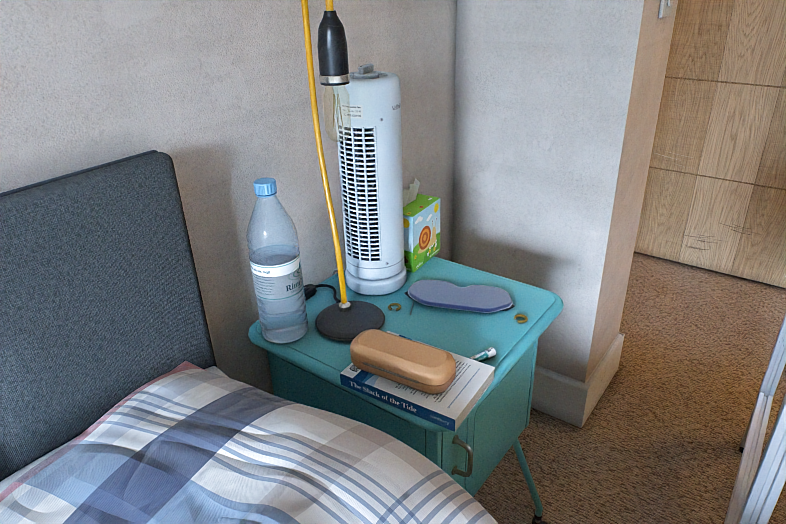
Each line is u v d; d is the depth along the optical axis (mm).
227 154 976
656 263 2569
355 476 536
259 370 1179
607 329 1686
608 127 1309
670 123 2352
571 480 1507
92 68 760
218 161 964
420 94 1388
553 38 1305
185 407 621
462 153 1573
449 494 587
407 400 785
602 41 1244
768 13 2011
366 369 831
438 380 774
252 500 505
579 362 1608
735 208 2327
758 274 2370
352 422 623
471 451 877
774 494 783
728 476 1500
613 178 1348
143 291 814
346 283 1123
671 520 1387
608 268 1499
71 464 559
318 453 553
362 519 507
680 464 1542
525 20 1327
